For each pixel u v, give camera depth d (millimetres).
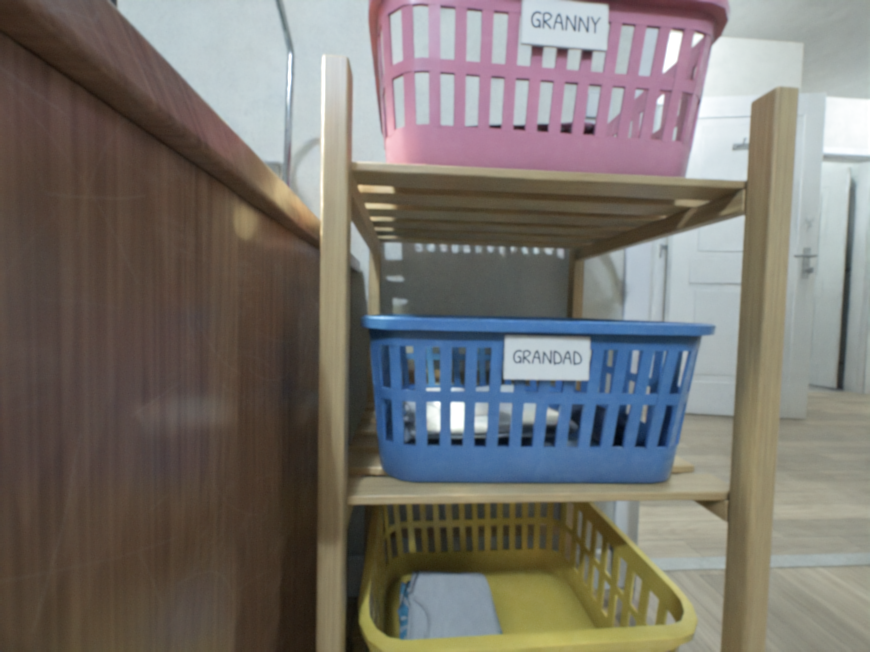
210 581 176
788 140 284
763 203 292
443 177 299
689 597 665
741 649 303
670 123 316
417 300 646
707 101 1841
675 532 864
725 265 1859
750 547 298
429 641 306
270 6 610
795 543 832
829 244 2739
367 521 615
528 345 303
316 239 325
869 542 842
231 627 199
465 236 532
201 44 605
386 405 451
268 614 254
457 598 503
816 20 1826
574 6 293
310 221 297
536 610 516
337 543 274
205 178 164
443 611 482
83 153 103
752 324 299
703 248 1869
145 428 129
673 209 375
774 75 1973
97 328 108
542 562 600
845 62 2119
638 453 324
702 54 312
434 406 459
